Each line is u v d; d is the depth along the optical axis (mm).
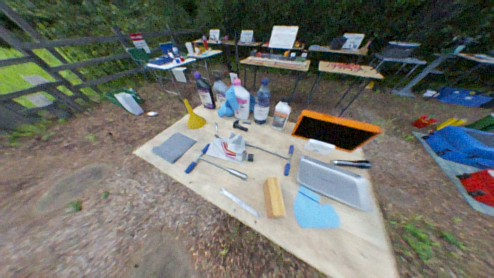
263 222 333
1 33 1492
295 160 480
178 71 3009
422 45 2682
